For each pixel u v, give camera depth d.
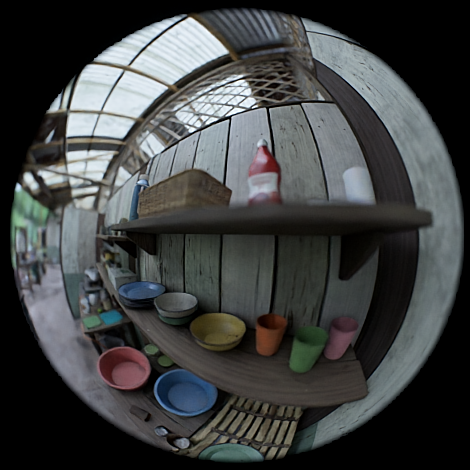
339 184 0.283
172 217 0.193
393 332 0.078
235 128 0.446
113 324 0.620
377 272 0.219
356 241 0.185
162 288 0.514
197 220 0.169
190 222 0.175
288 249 0.342
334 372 0.119
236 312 0.394
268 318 0.296
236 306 0.396
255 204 0.136
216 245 0.441
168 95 1.021
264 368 0.187
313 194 0.318
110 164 2.247
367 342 0.155
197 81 0.780
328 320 0.269
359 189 0.174
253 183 0.274
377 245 0.123
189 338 0.283
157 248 0.601
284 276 0.341
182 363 0.184
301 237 0.329
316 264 0.306
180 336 0.283
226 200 0.365
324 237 0.301
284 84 0.396
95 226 1.401
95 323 0.483
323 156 0.302
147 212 0.334
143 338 0.761
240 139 0.430
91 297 0.698
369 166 0.230
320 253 0.303
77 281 0.960
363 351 0.149
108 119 0.832
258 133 0.399
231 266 0.412
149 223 0.228
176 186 0.270
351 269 0.197
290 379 0.142
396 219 0.066
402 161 0.086
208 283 0.447
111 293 0.465
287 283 0.335
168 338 0.261
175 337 0.273
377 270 0.220
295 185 0.341
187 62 0.487
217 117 0.563
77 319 0.724
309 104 0.305
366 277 0.234
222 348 0.227
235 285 0.402
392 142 0.091
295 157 0.341
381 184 0.192
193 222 0.172
